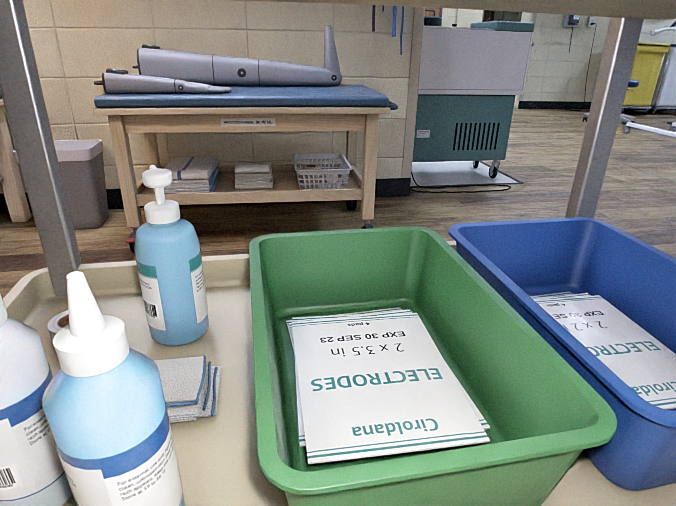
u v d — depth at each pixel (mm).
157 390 237
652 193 2709
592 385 315
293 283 505
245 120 1672
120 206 2276
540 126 4884
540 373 313
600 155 597
